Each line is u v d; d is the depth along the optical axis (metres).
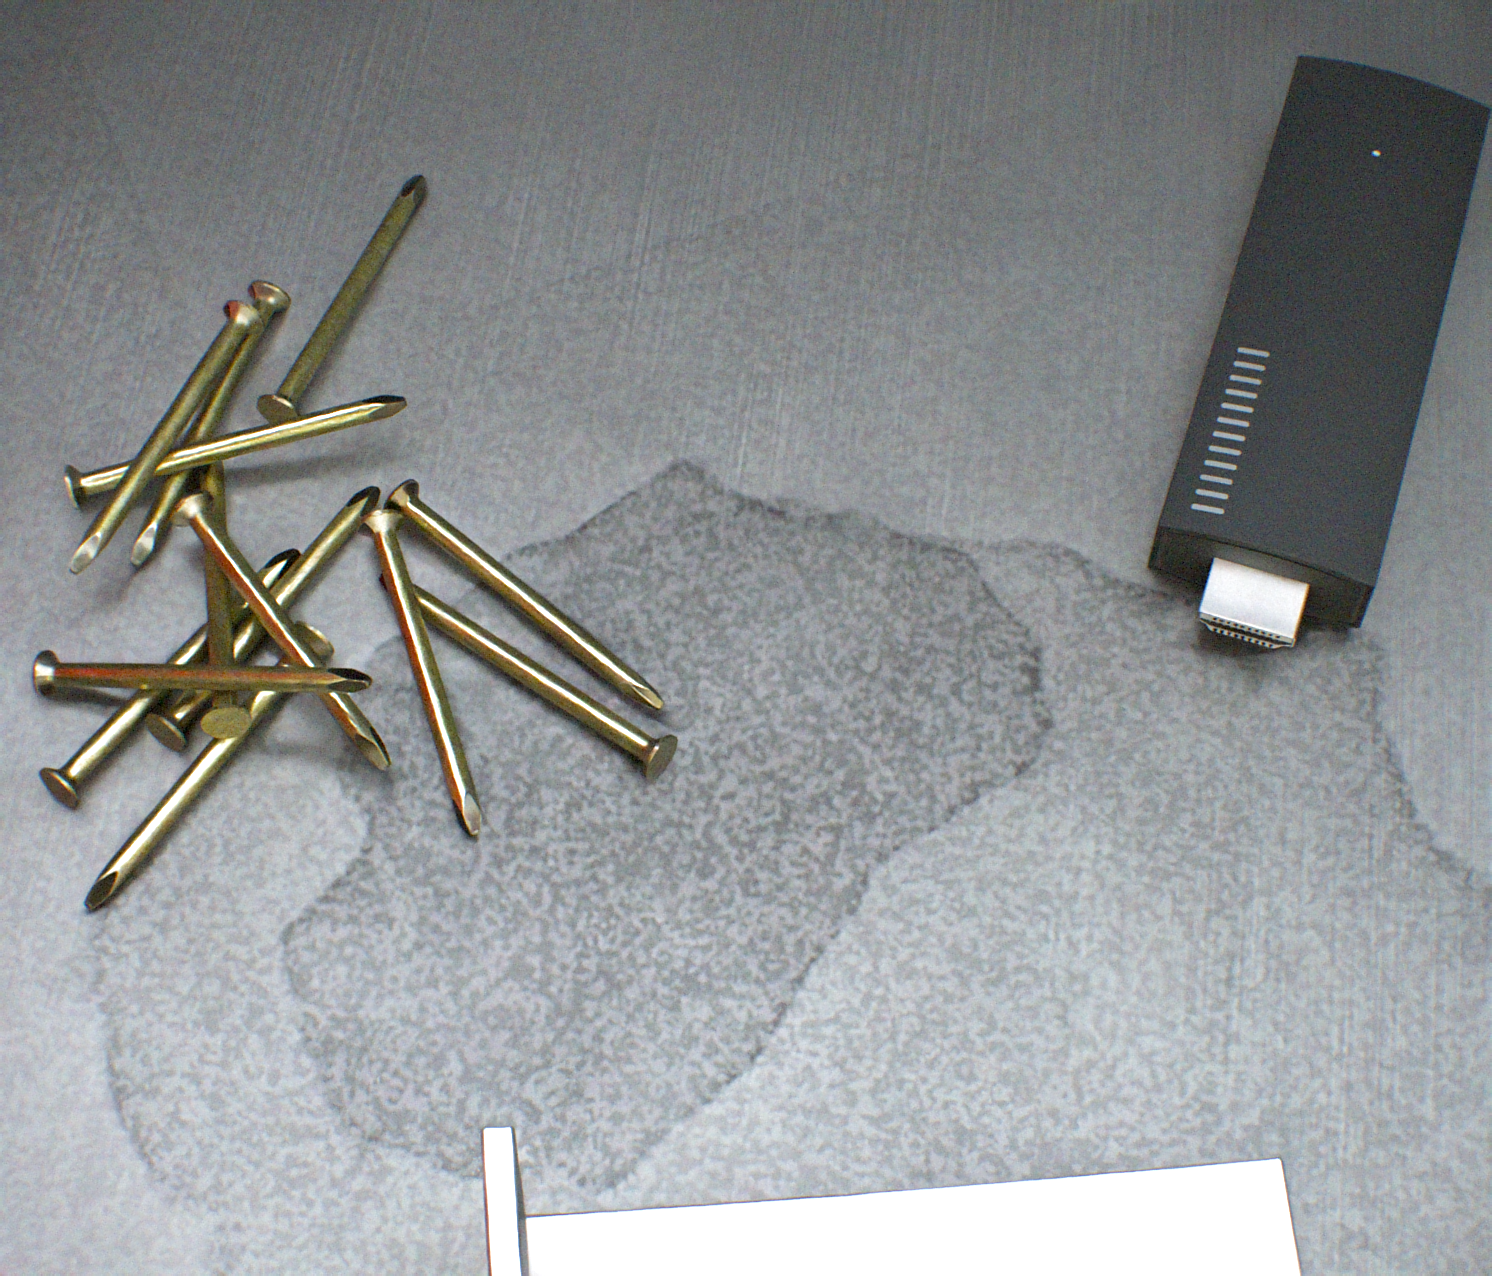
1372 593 0.411
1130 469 0.437
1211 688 0.418
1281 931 0.398
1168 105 0.474
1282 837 0.406
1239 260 0.439
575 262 0.455
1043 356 0.447
